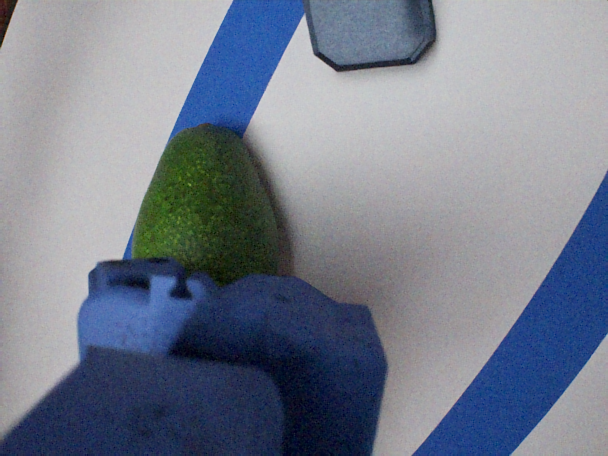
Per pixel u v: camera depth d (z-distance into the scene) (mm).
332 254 191
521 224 163
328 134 186
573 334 159
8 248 271
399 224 180
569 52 149
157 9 209
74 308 251
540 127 157
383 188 180
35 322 269
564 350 161
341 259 190
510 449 172
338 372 88
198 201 153
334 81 182
